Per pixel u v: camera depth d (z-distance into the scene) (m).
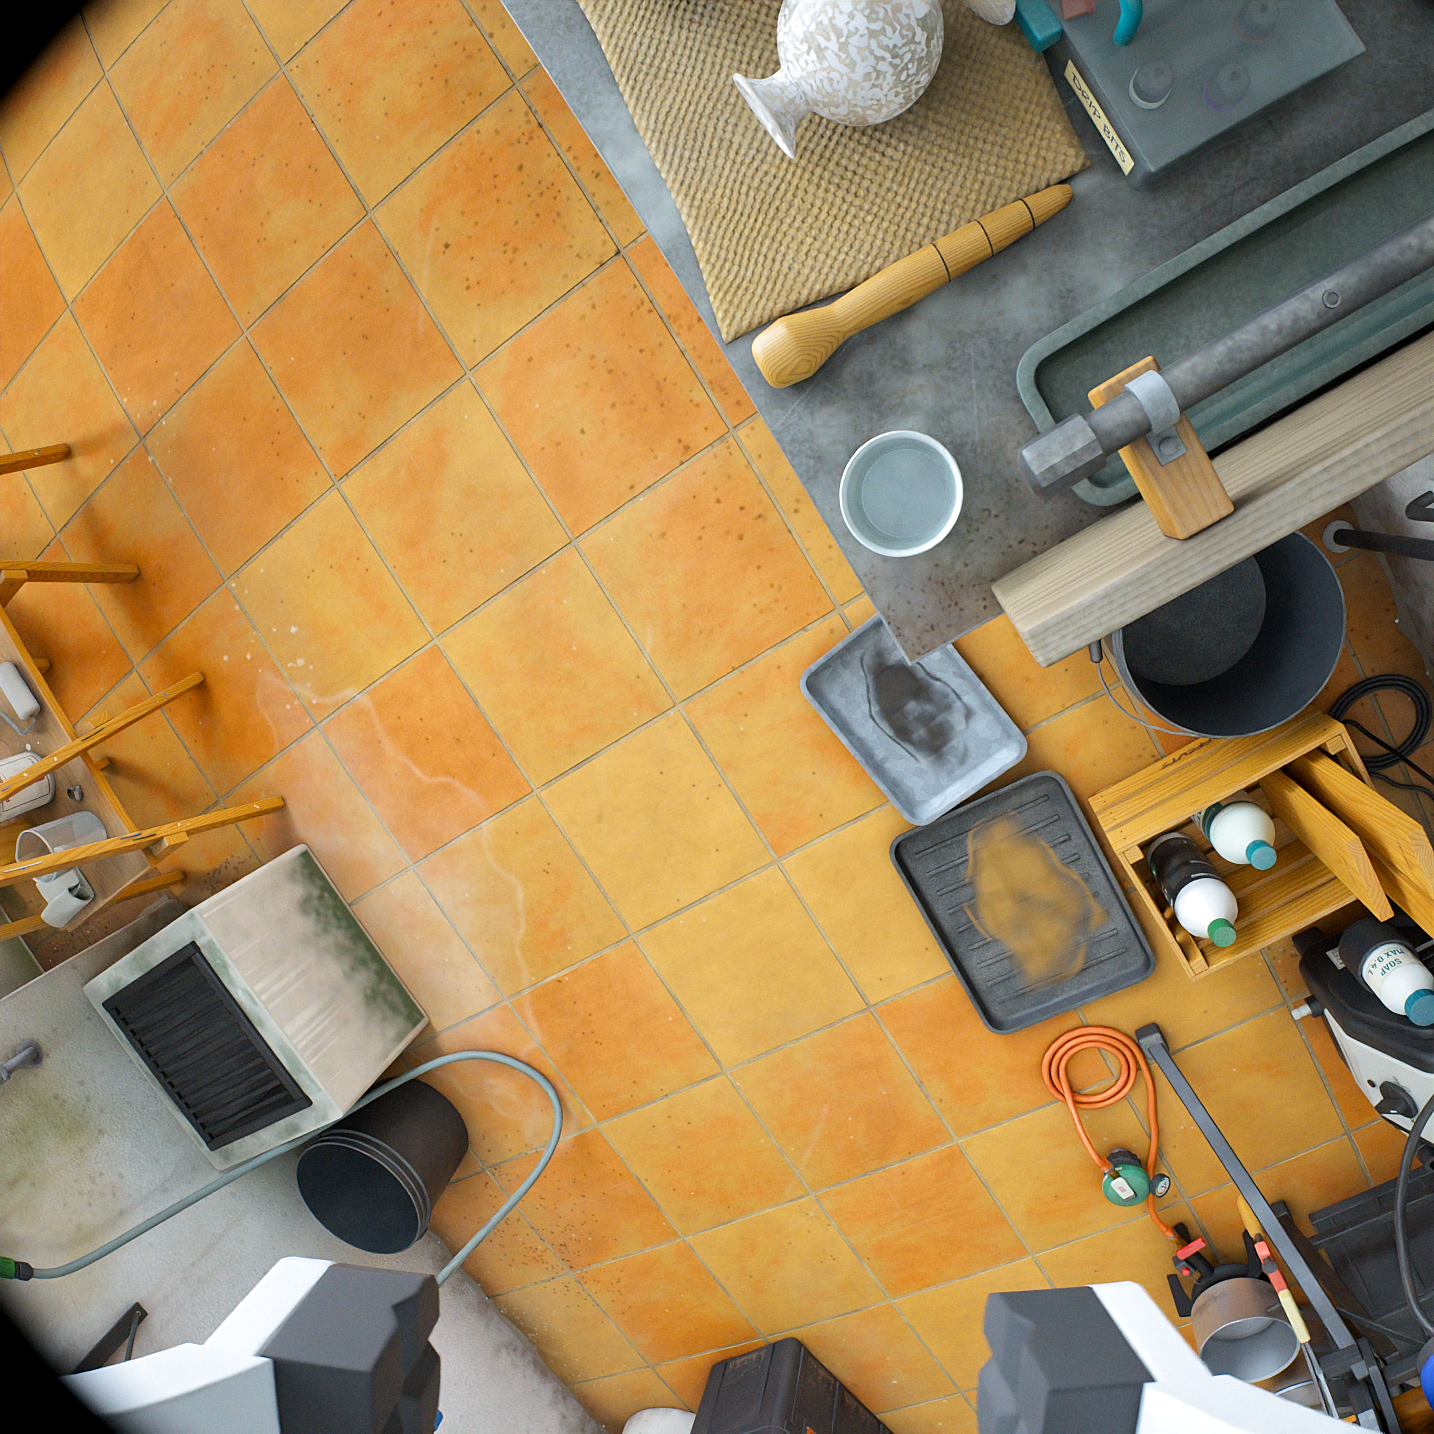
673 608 1.402
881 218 0.434
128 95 1.340
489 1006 1.670
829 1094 1.582
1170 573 0.301
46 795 1.348
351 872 1.649
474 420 1.382
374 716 1.552
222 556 1.528
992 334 0.441
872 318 0.431
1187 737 1.310
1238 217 0.405
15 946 1.873
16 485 1.581
